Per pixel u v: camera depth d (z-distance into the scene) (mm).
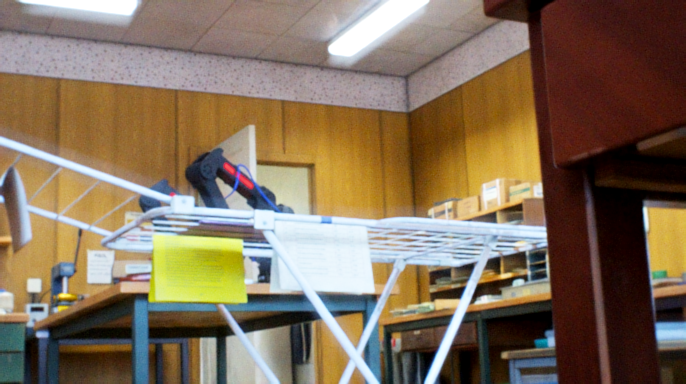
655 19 432
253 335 5617
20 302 5924
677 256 4906
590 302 488
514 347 6116
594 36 469
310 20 6279
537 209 5675
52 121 6237
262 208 3018
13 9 5871
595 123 465
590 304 488
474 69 6672
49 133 6213
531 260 5416
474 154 6642
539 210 5680
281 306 2926
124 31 6326
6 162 6053
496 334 5453
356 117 7278
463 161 6763
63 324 3762
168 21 6189
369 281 1950
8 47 6189
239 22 6260
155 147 6518
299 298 2958
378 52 6943
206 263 2094
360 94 7321
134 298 2725
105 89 6440
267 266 3020
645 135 435
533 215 5652
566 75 487
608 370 477
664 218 5002
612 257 492
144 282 2689
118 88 6483
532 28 544
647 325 494
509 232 2084
